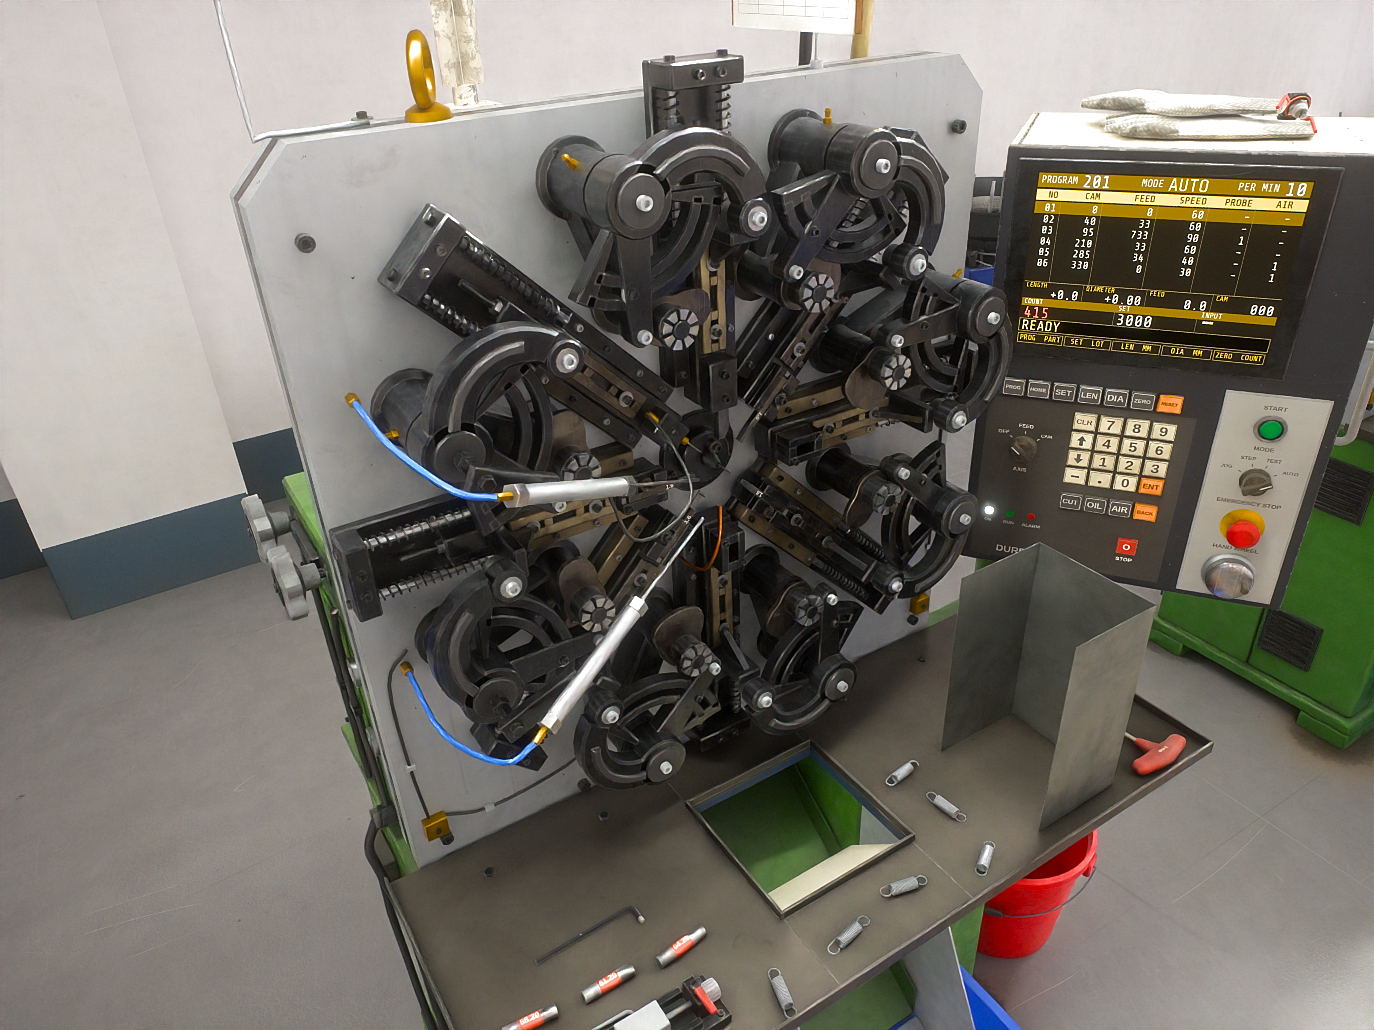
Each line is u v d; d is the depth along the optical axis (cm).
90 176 264.7
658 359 110.0
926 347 116.5
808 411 121.4
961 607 123.1
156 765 252.3
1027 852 120.1
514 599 96.4
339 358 90.9
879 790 129.8
